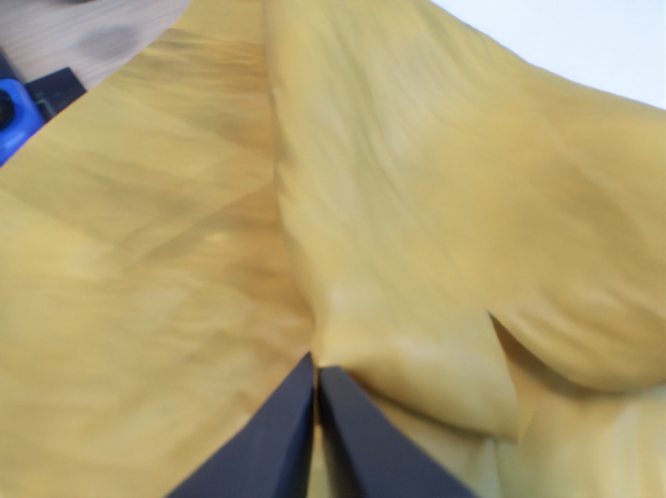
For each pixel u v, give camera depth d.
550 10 0.268
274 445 0.081
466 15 0.269
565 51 0.246
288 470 0.080
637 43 0.247
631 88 0.227
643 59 0.239
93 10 0.294
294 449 0.085
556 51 0.246
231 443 0.082
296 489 0.089
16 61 0.266
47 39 0.278
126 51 0.267
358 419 0.089
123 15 0.289
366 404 0.095
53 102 0.238
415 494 0.069
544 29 0.257
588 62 0.240
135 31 0.278
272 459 0.077
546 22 0.261
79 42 0.274
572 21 0.261
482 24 0.263
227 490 0.070
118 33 0.278
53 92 0.243
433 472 0.074
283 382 0.104
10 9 0.299
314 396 0.113
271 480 0.072
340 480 0.090
